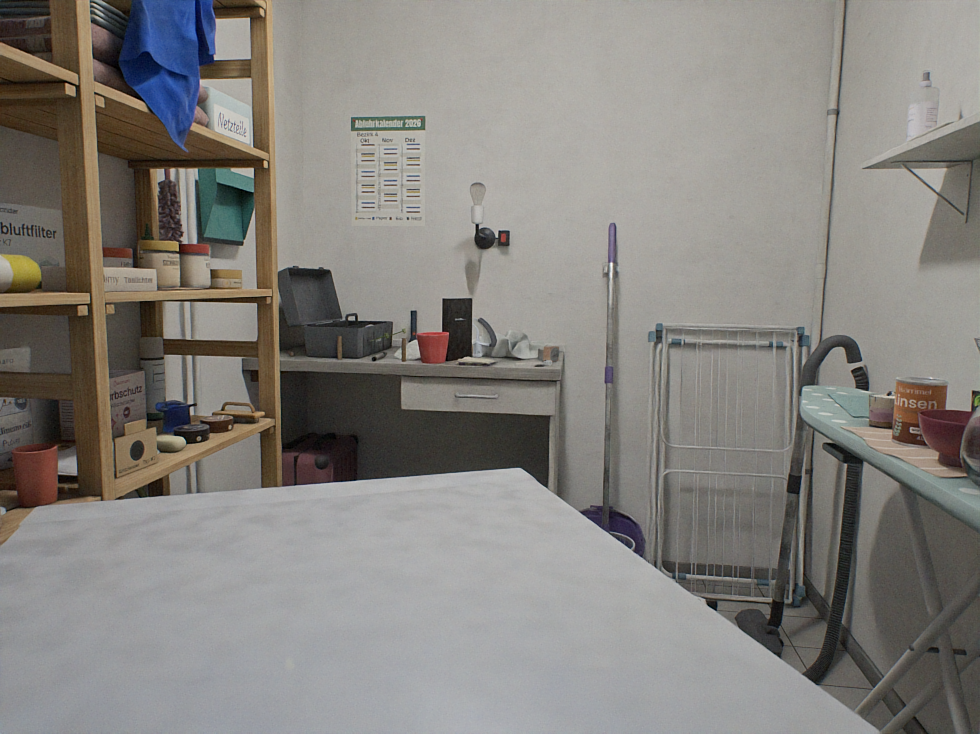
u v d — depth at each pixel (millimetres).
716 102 2402
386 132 2572
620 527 2550
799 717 414
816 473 2432
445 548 671
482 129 2524
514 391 2096
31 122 1211
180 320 1854
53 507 775
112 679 442
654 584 597
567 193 2509
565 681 448
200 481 1885
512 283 2575
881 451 1068
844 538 2050
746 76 2378
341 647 485
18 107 1031
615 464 2602
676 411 2547
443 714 412
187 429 1383
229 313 2113
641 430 2573
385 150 2581
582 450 2613
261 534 700
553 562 641
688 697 433
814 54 2340
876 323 1982
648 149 2451
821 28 2328
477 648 487
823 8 2320
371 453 2733
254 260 2265
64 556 636
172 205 1698
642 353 2539
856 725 408
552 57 2460
